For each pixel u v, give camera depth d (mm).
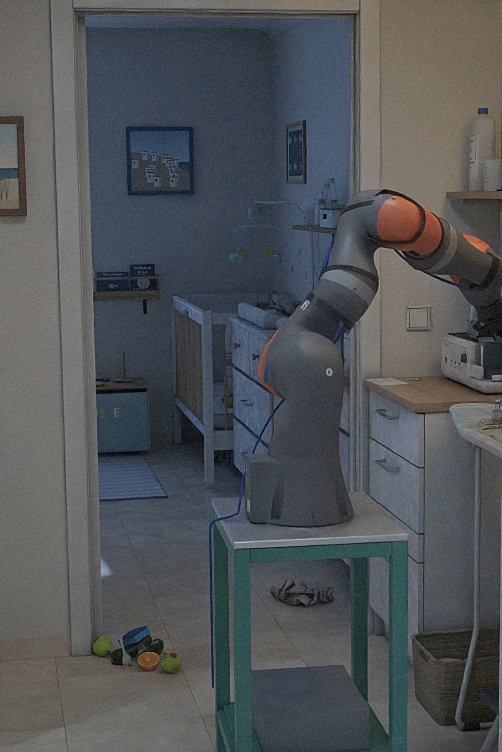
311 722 3181
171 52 8081
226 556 3452
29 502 4447
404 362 4622
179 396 8107
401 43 4475
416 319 4599
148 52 8056
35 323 4374
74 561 4486
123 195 8140
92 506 4600
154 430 8364
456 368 4396
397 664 3117
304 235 7500
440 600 4144
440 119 4533
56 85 4274
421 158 4539
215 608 3466
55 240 4351
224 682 3496
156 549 5878
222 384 8101
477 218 4603
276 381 3175
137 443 7958
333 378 3131
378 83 4464
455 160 4561
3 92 4260
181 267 8262
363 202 3268
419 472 4079
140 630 4453
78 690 4223
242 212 8287
